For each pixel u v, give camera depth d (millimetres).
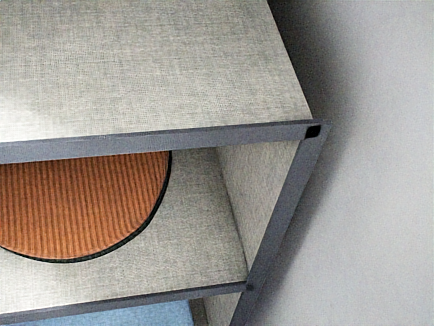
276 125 365
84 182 559
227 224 574
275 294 622
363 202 420
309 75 491
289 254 572
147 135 348
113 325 678
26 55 378
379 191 397
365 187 415
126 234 538
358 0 402
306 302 541
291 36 520
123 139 346
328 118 463
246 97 381
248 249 546
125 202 553
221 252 555
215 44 406
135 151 357
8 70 368
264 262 509
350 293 453
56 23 398
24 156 340
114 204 550
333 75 448
